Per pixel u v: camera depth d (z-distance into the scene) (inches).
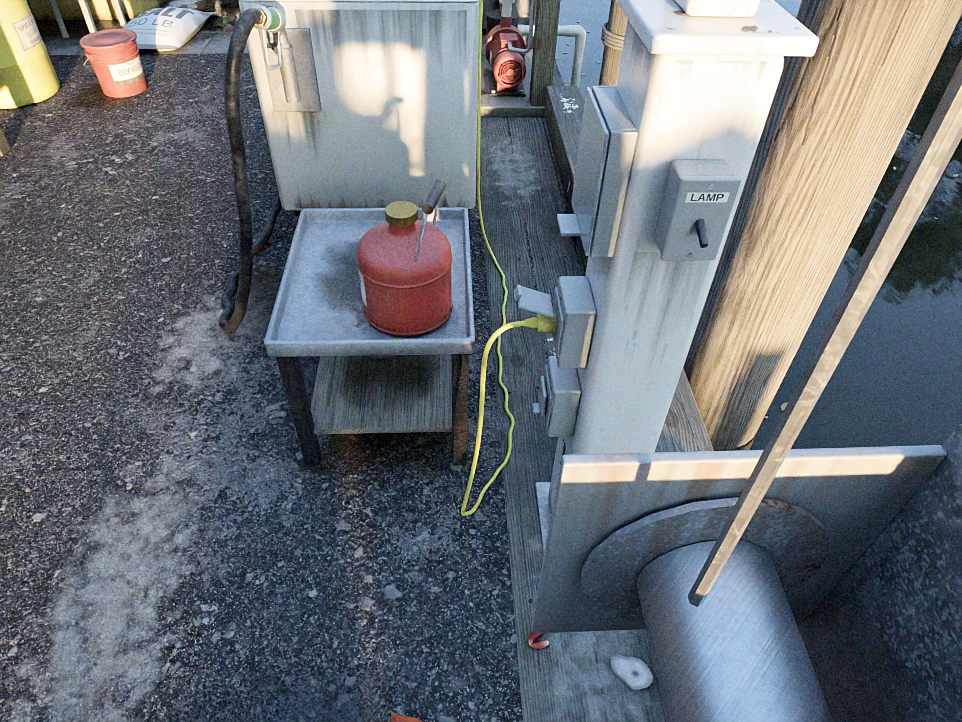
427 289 50.67
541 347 75.94
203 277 84.12
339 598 54.03
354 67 63.11
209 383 70.93
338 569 55.86
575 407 45.32
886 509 12.16
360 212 64.95
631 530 11.79
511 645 51.57
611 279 36.25
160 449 64.47
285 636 51.68
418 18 60.24
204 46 142.47
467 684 49.40
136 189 99.27
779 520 11.73
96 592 53.83
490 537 58.36
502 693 48.98
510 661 50.68
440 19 60.39
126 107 119.87
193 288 82.48
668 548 12.25
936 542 11.32
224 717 47.33
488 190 100.71
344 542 57.70
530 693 48.96
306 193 72.47
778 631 10.92
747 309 58.57
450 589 54.80
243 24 47.63
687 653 11.04
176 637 51.38
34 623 51.82
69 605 52.97
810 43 26.60
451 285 54.11
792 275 54.84
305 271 59.65
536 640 51.82
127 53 118.75
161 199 97.34
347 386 64.29
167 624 52.10
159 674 49.34
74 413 67.50
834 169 48.06
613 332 38.43
